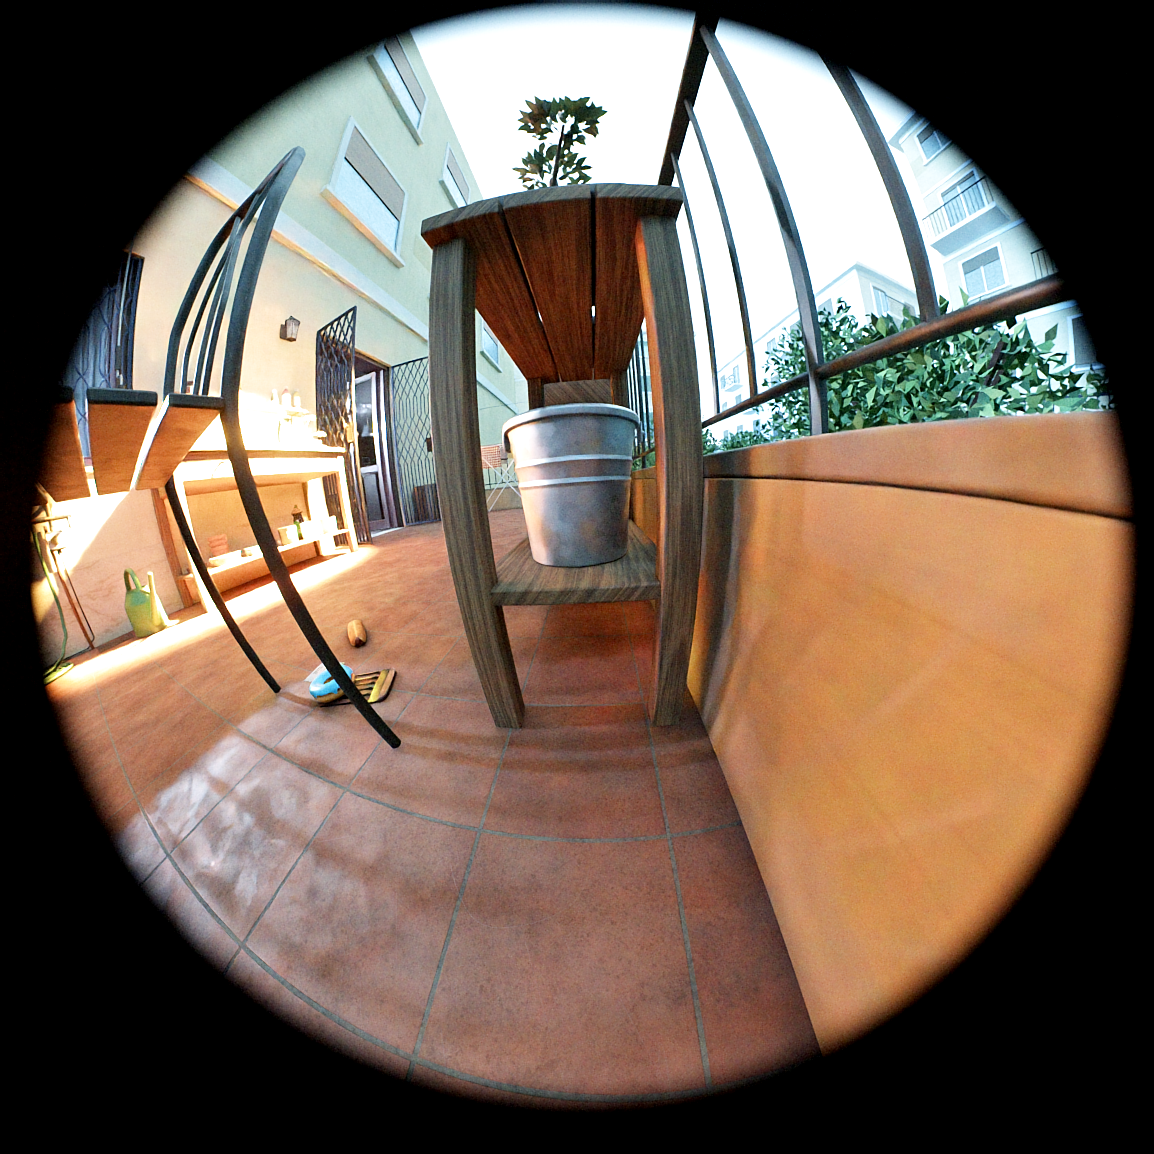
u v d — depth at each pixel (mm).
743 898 112
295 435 1473
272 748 219
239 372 103
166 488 144
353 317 1365
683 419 220
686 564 260
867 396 794
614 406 283
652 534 648
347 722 309
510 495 4049
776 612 180
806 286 132
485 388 5714
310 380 1499
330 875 108
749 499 213
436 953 77
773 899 100
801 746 131
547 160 183
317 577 1128
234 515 1026
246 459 128
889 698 75
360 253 1496
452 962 73
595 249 214
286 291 964
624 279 266
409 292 2501
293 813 149
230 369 95
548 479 312
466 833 189
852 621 106
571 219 163
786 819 124
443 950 80
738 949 75
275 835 116
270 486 1304
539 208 146
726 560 268
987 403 366
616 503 338
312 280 1141
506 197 136
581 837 193
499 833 194
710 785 231
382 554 1569
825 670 123
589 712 367
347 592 892
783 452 158
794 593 158
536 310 345
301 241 833
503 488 3901
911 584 71
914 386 670
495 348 6162
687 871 147
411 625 639
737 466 227
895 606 79
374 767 246
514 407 8085
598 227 175
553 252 211
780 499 169
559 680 441
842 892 55
